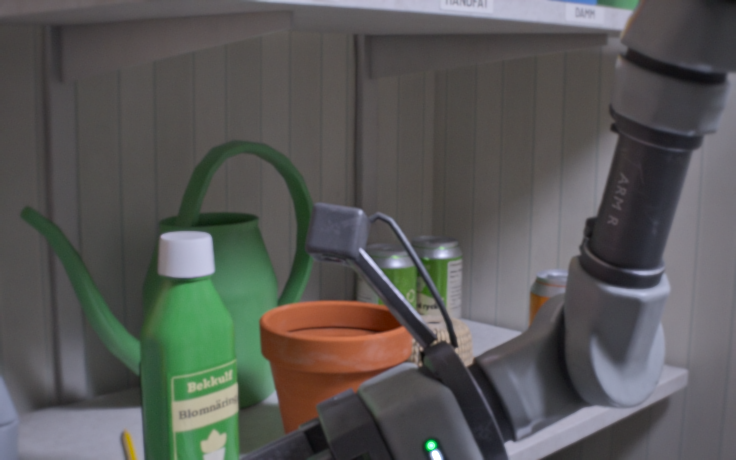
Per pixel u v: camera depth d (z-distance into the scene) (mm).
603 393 425
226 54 1025
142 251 982
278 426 877
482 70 1211
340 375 759
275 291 944
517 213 1200
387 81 1204
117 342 850
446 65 1081
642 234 412
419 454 394
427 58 1098
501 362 434
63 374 917
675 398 1076
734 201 1003
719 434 1042
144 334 653
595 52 1098
